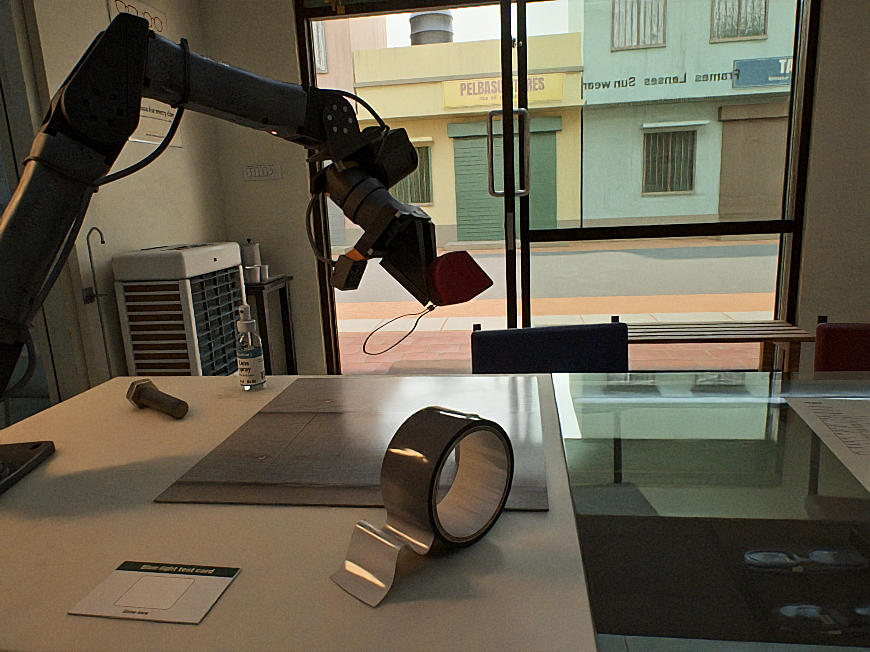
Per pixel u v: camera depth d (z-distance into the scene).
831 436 0.595
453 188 13.408
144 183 2.750
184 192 3.077
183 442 0.660
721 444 2.735
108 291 2.498
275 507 0.509
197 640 0.357
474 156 13.202
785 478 2.397
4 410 3.290
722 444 2.734
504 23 2.186
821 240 3.108
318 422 0.693
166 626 0.371
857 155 3.002
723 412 3.113
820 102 2.973
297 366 3.639
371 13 3.206
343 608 0.379
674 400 0.797
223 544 0.457
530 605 0.374
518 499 0.498
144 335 2.484
